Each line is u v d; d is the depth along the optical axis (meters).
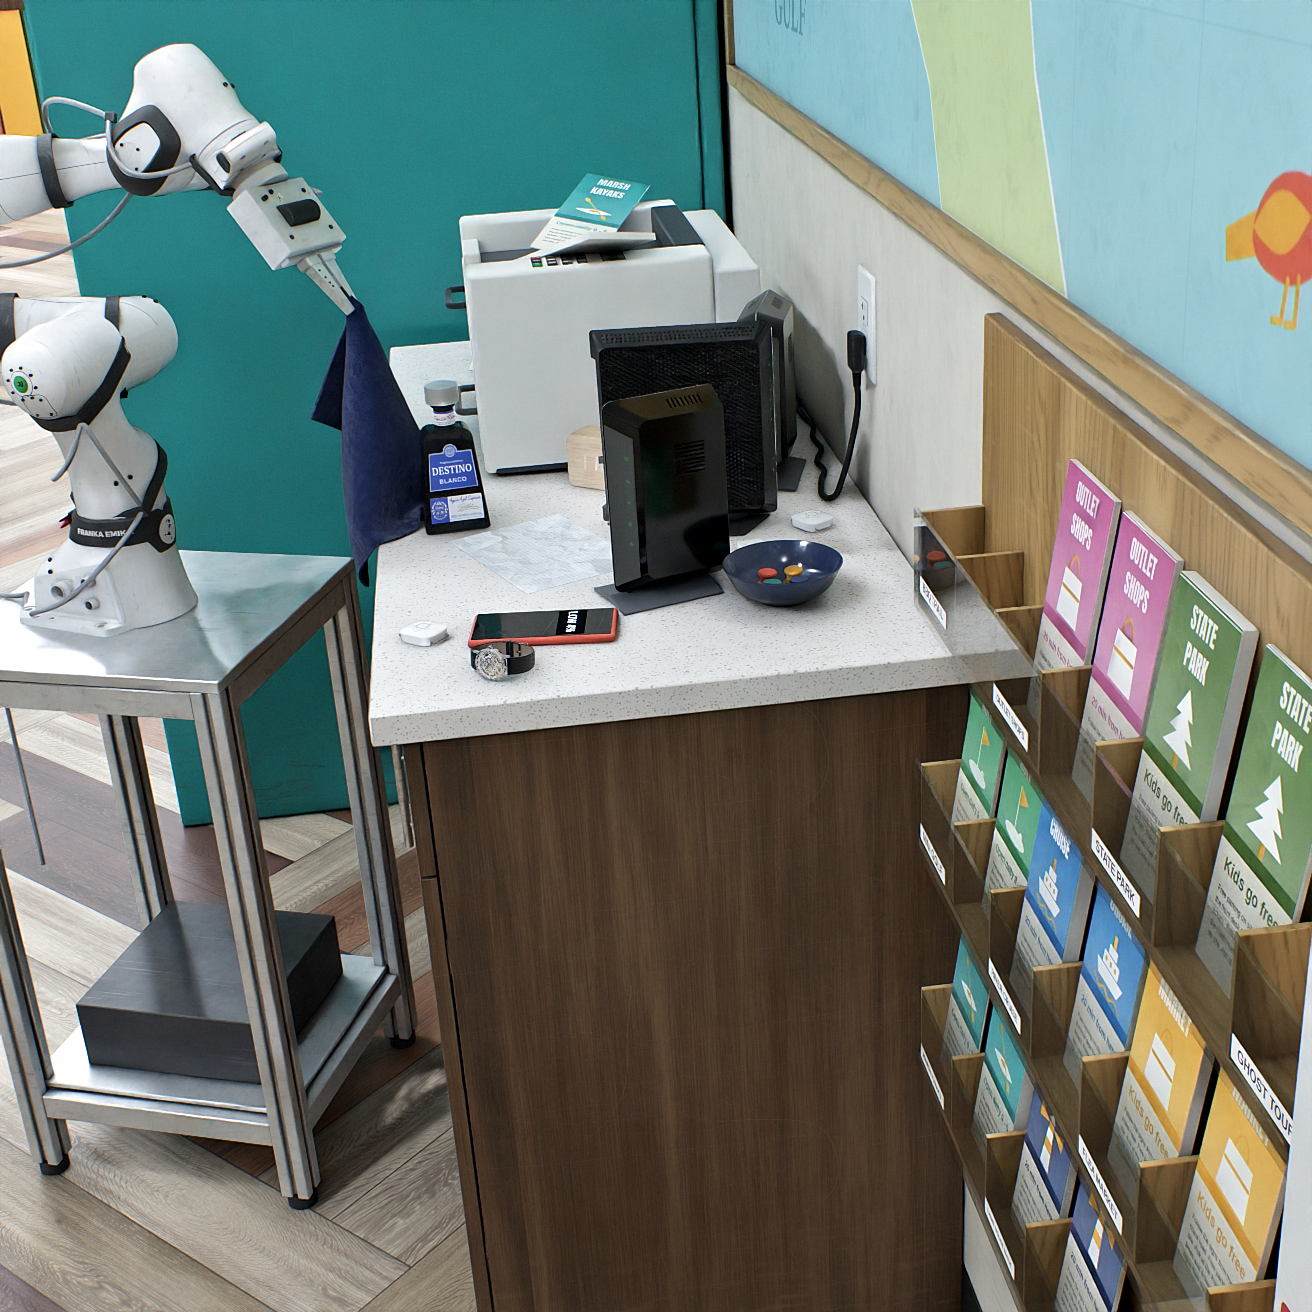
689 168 3.064
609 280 2.309
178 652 2.217
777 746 1.846
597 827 1.859
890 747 1.862
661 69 2.994
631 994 1.946
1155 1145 1.281
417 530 2.235
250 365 3.109
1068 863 1.449
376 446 2.202
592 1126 2.010
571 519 2.238
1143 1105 1.303
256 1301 2.311
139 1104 2.467
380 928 2.695
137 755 2.696
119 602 2.275
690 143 3.048
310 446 3.178
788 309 2.287
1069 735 1.362
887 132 1.905
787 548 2.016
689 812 1.865
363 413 2.195
